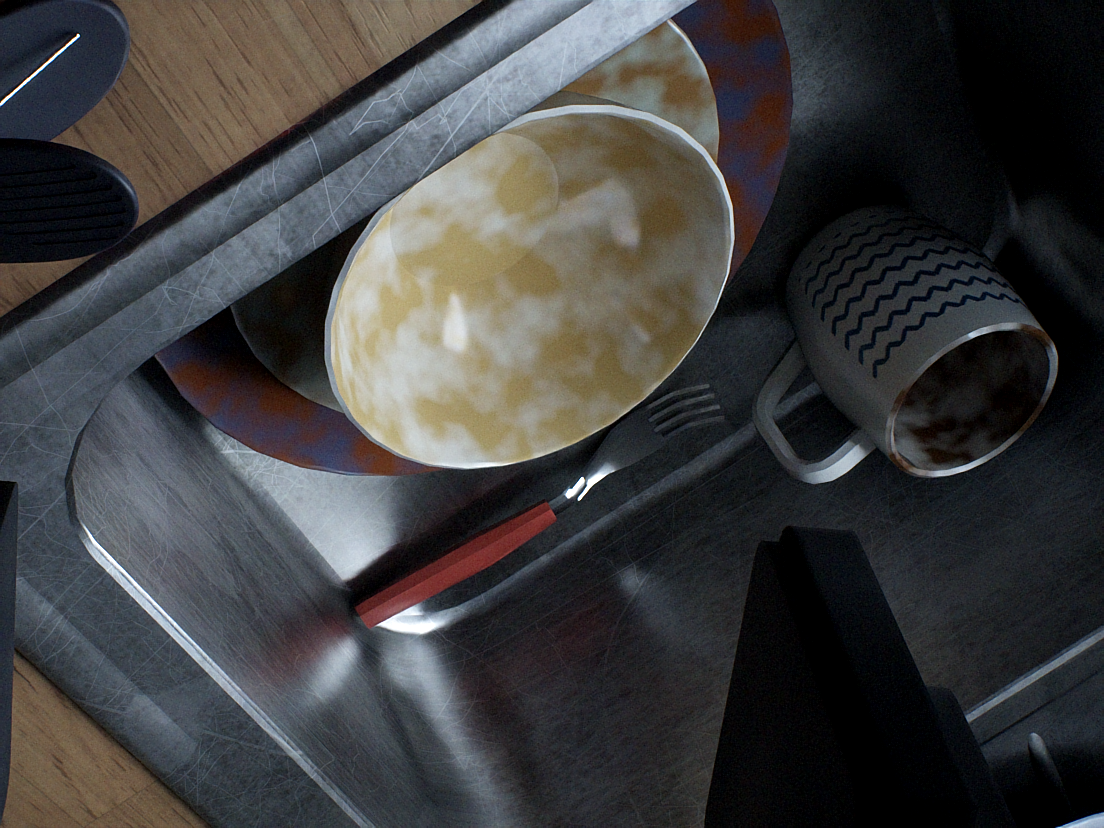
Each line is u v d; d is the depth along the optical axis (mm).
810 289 886
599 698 926
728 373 938
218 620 714
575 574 964
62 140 537
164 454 772
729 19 790
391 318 801
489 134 582
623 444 939
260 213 570
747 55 803
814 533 169
